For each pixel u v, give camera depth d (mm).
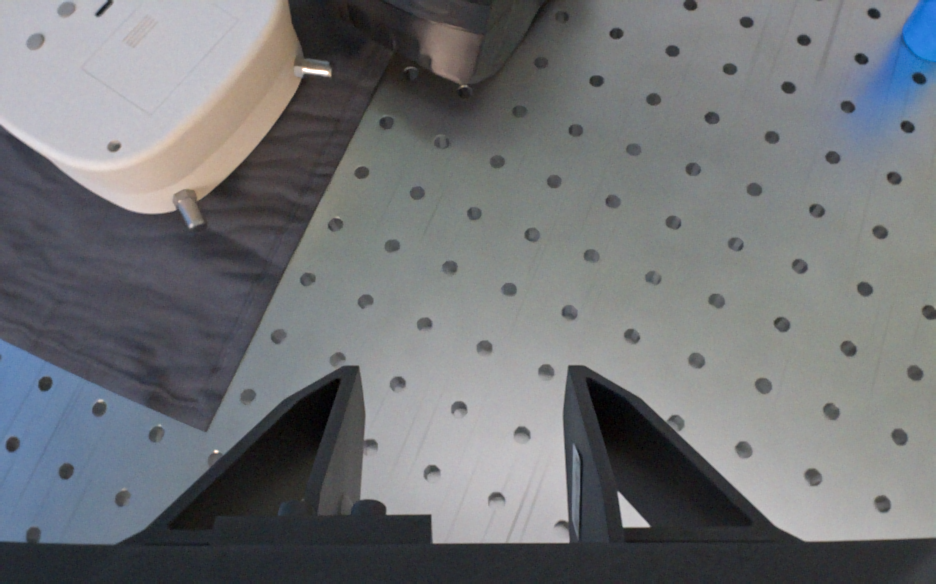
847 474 292
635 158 336
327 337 316
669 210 328
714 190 330
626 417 140
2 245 333
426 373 309
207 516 127
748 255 320
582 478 131
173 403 309
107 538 294
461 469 297
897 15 354
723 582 79
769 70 347
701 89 346
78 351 317
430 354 312
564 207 330
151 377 312
